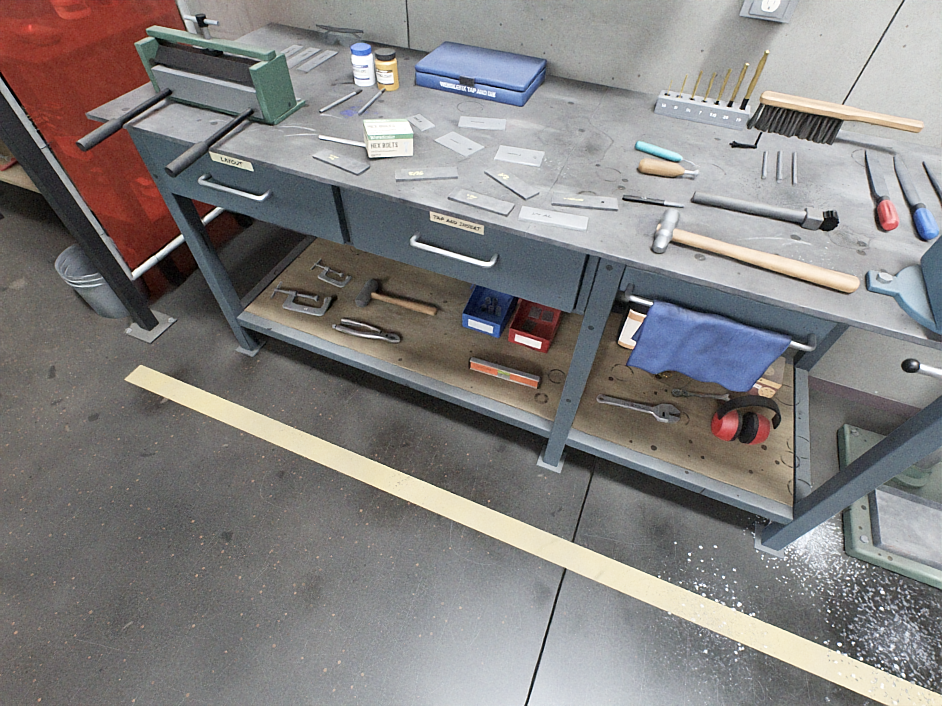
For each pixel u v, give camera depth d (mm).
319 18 1542
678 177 1035
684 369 1017
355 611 1313
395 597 1336
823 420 1727
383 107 1211
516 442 1646
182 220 1410
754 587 1372
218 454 1596
